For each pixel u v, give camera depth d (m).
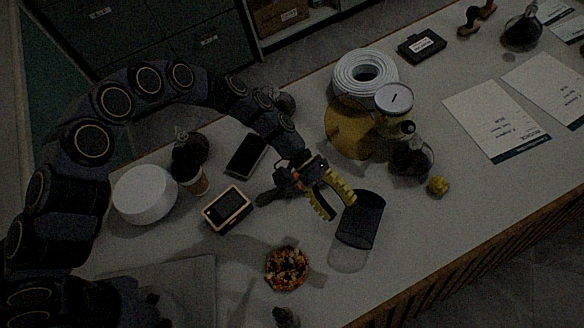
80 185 0.394
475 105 0.913
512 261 1.580
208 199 0.891
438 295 1.214
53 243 0.388
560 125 0.851
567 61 0.941
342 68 0.971
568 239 1.592
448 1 2.478
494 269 1.467
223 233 0.828
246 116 0.636
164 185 0.858
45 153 0.401
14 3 1.481
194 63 2.200
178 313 0.713
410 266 0.740
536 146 0.833
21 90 1.186
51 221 0.377
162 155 0.983
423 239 0.764
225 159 0.945
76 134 0.391
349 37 2.443
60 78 1.582
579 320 1.433
